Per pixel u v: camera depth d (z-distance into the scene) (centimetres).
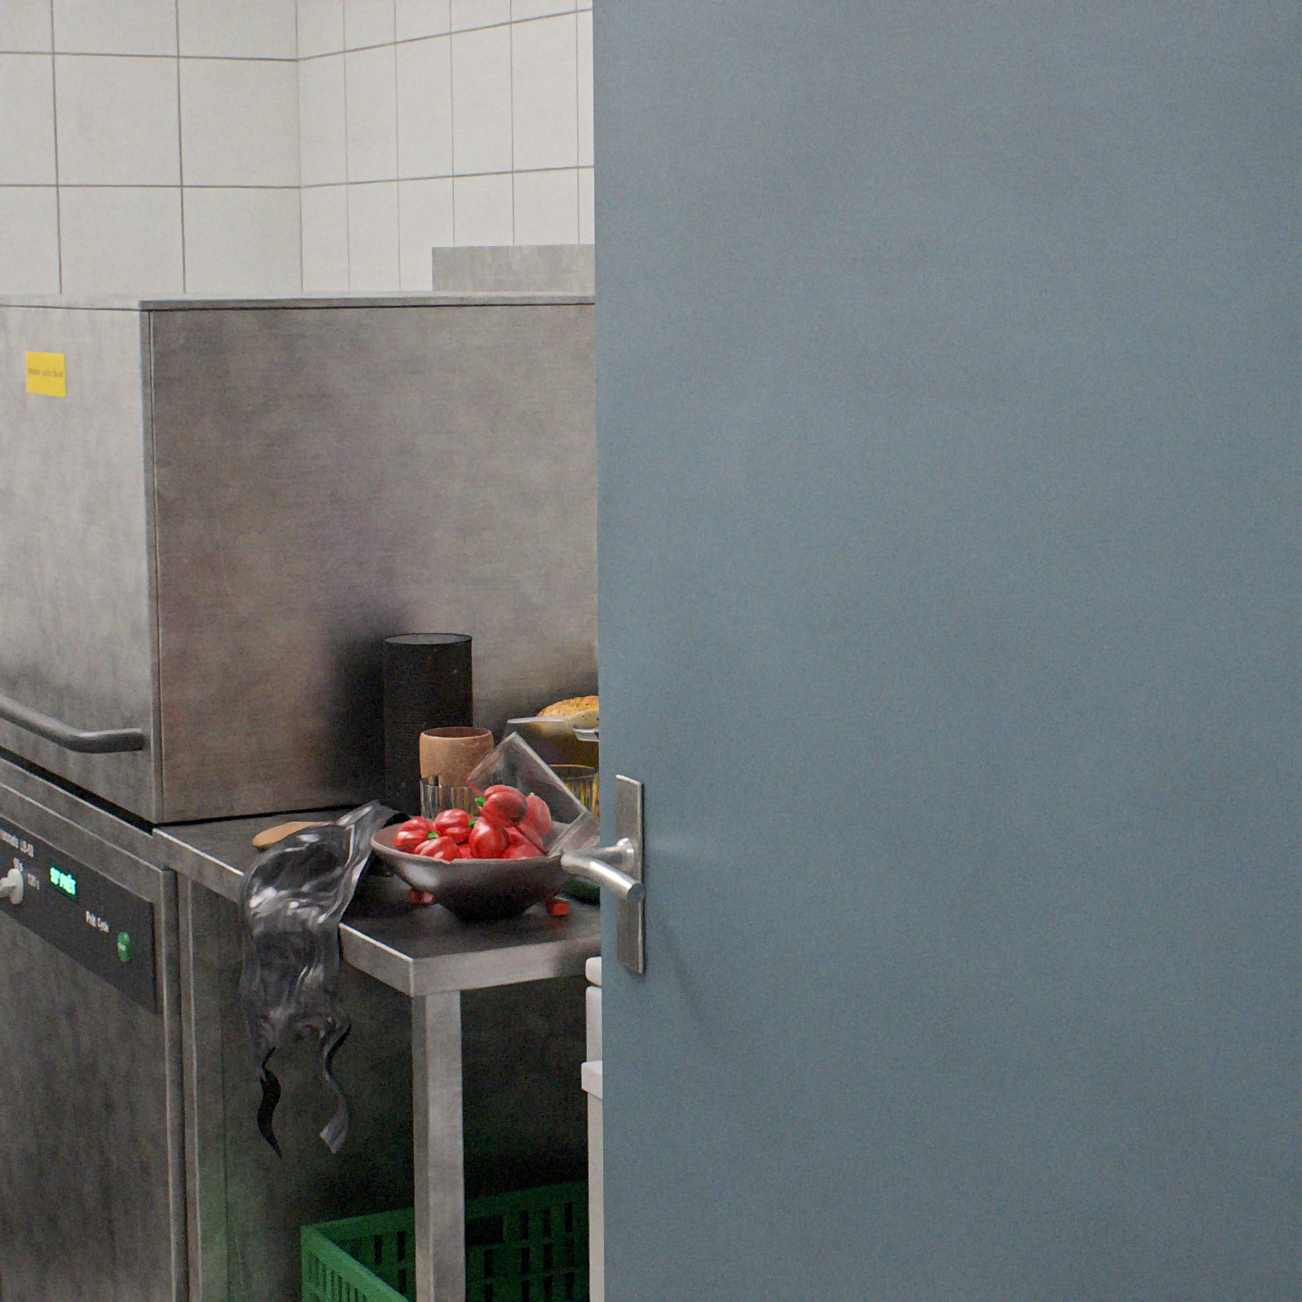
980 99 179.2
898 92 187.7
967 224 181.4
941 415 185.5
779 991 210.1
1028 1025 180.9
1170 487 164.3
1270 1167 160.0
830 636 200.1
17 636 372.5
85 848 354.7
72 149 458.3
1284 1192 159.0
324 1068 280.9
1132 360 166.8
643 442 224.3
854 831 198.9
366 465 335.9
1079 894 175.0
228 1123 337.1
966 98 180.6
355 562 336.6
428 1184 270.8
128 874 340.4
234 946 335.0
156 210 465.6
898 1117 196.0
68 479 348.7
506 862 272.4
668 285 218.8
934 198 184.6
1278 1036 158.7
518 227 405.8
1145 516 166.6
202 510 327.4
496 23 407.6
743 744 212.6
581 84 386.2
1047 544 175.7
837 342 196.7
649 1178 231.7
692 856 221.3
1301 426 153.7
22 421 364.0
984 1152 186.5
